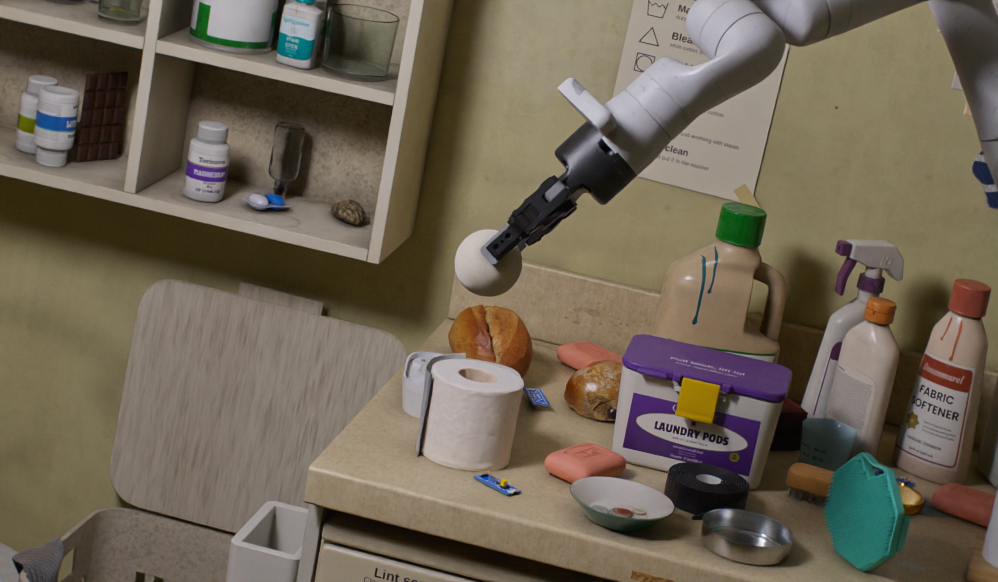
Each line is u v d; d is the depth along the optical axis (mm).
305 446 3379
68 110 3232
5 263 3461
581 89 2464
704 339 3074
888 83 3139
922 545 2831
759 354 3089
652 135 2469
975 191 3149
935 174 3154
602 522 2698
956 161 3144
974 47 2662
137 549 3449
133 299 3433
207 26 3148
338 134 3305
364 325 3370
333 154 3313
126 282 3429
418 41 3077
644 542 2689
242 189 3315
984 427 3201
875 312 3001
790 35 2523
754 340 3084
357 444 2817
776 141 3187
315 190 3331
